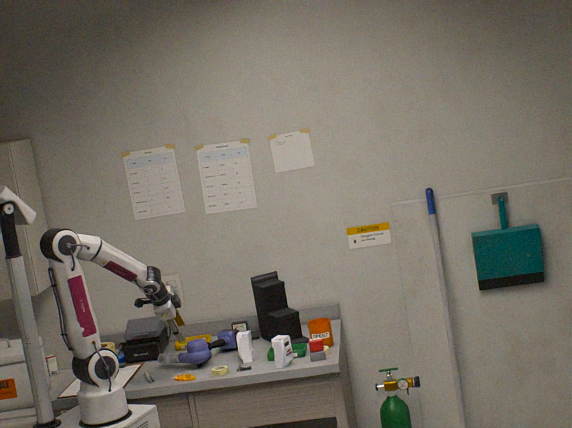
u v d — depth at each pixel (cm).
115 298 395.0
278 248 387.0
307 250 386.2
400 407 374.2
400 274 384.8
